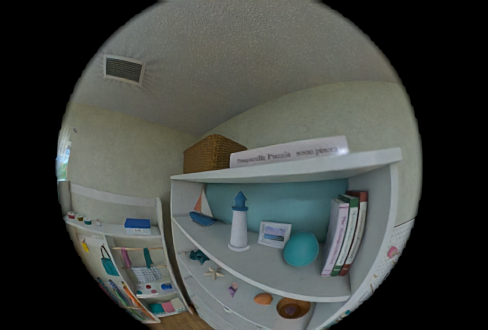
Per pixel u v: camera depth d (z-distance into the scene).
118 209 0.387
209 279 0.320
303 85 0.375
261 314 0.103
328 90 0.304
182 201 0.620
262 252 0.271
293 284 0.108
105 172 0.333
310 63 0.233
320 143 0.154
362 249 0.058
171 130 0.836
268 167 0.167
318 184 0.315
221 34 0.163
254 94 0.506
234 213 0.335
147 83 0.304
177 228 0.551
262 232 0.347
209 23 0.104
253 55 0.265
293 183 0.383
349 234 0.099
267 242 0.318
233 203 0.573
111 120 0.346
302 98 0.406
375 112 0.134
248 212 0.498
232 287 0.266
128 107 0.405
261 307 0.143
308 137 0.382
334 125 0.300
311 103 0.374
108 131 0.340
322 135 0.339
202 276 0.333
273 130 0.504
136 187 0.556
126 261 0.216
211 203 0.707
